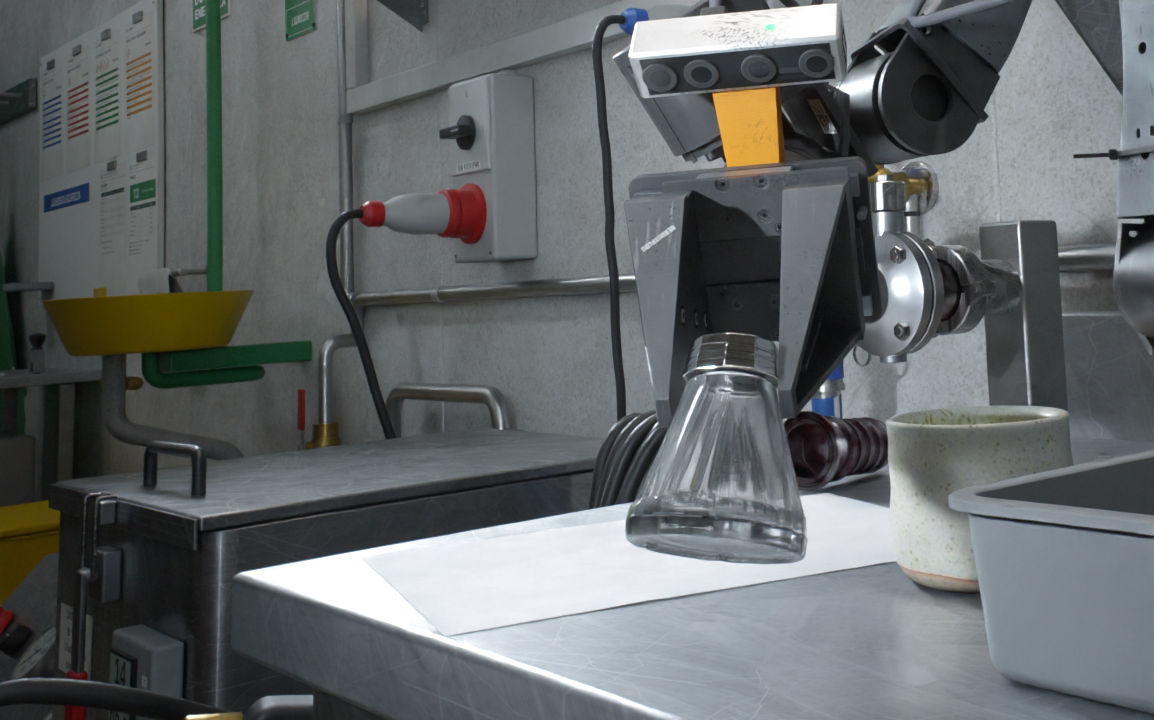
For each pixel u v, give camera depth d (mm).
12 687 849
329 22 2449
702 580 647
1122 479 541
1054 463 600
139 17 3193
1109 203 1172
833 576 644
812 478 904
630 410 1712
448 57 2059
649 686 484
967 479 589
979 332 1279
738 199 579
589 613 597
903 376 1353
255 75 2709
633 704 466
